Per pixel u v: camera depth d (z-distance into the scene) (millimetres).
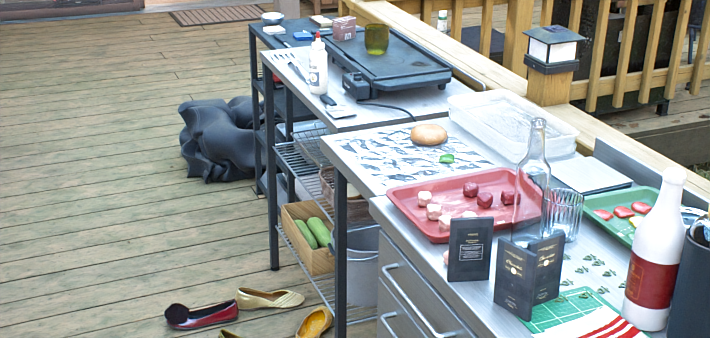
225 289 3173
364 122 2361
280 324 2976
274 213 3187
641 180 1961
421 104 2493
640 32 4512
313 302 3098
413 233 1757
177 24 6427
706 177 4943
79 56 5689
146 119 4693
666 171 1377
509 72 2701
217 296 3131
